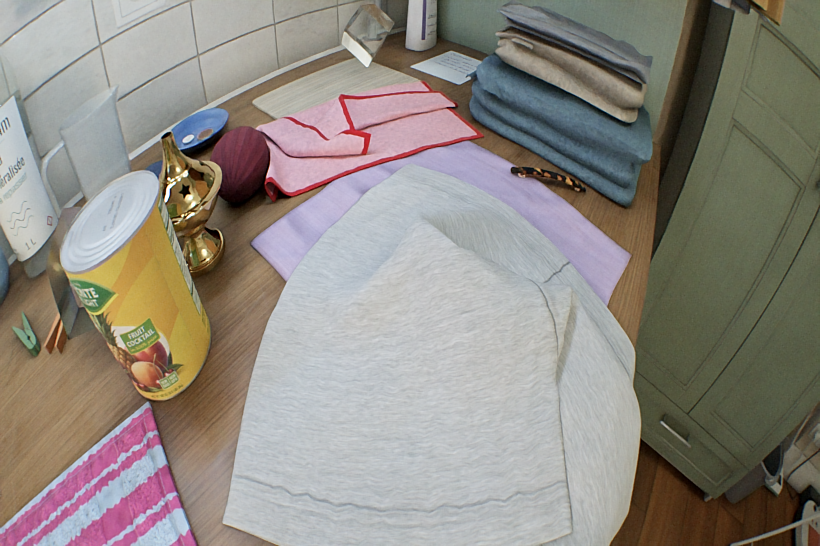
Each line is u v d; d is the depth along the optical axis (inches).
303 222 12.03
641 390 36.87
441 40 28.00
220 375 8.38
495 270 8.39
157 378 7.23
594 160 13.79
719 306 25.07
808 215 13.67
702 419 29.99
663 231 28.47
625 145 12.36
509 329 7.74
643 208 13.70
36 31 8.25
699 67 26.62
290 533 6.07
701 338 27.91
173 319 7.15
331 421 7.67
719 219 22.58
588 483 6.28
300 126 15.54
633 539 32.46
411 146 15.20
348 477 6.89
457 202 12.66
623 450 6.73
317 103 18.27
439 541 6.02
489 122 16.70
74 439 6.47
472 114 17.41
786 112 13.26
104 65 12.51
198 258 10.37
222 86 19.34
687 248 26.51
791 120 13.03
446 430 7.43
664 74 16.56
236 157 11.76
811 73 9.64
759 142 16.58
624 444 6.80
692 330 28.65
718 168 21.09
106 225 5.76
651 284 31.16
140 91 14.97
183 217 8.73
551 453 6.65
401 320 8.72
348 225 11.78
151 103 15.86
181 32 15.50
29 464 5.50
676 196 26.33
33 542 4.16
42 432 6.25
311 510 6.40
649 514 34.02
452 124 17.00
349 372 8.41
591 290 10.18
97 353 8.31
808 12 7.75
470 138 16.11
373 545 6.03
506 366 7.63
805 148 12.41
